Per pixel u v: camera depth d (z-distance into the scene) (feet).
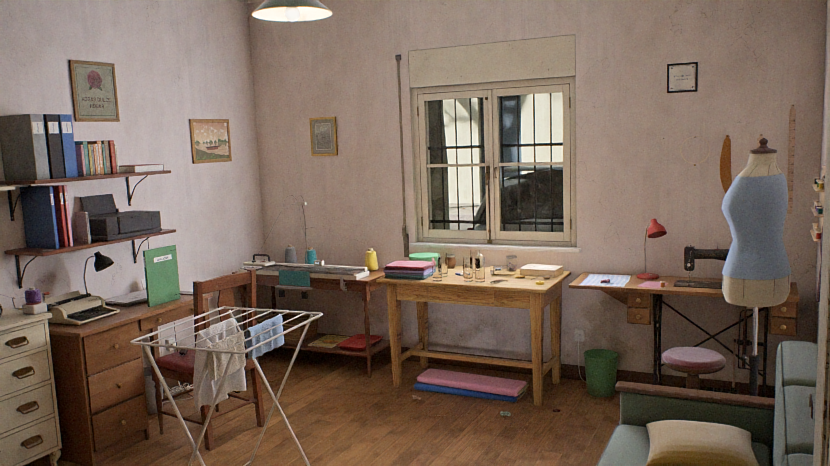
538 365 14.487
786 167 13.688
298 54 18.175
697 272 14.676
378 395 15.612
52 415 12.282
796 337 14.034
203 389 9.917
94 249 14.599
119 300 14.292
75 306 13.057
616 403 14.618
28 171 12.479
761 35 13.557
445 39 16.370
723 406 9.603
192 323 17.164
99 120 14.552
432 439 13.229
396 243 17.701
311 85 18.135
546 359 16.398
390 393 15.706
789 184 13.681
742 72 13.788
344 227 18.307
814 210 11.899
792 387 7.387
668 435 8.895
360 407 14.953
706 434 8.825
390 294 15.759
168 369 13.482
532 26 15.449
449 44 16.345
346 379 16.741
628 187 15.042
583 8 14.925
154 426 14.368
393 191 17.530
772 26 13.455
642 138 14.776
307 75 18.145
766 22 13.489
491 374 16.690
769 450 9.250
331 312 18.866
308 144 18.430
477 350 17.140
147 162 15.782
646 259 15.090
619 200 15.162
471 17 16.023
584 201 15.493
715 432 8.874
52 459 12.381
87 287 14.474
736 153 14.037
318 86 18.048
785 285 10.001
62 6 13.785
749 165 10.031
